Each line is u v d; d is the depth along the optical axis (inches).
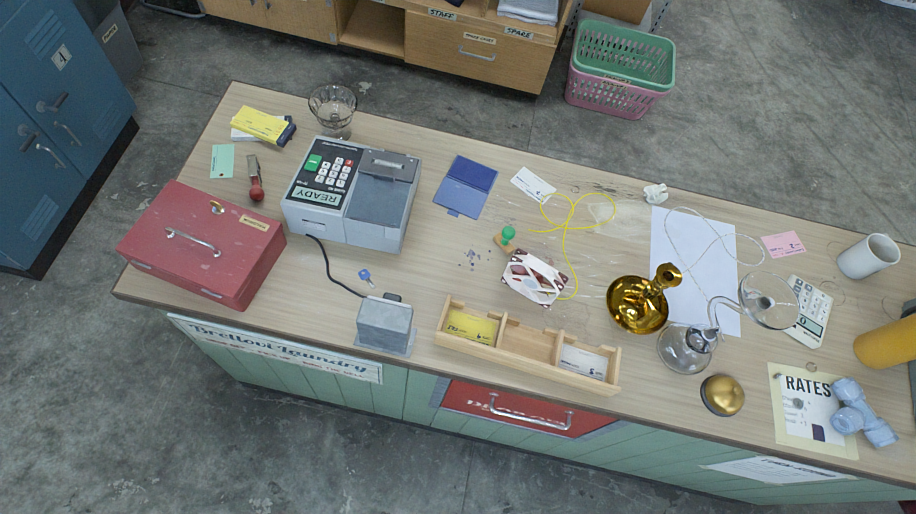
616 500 71.49
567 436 55.78
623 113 102.43
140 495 65.30
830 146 107.05
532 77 95.64
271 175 46.05
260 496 66.77
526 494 70.52
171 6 103.46
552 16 86.95
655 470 62.87
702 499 72.86
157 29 100.33
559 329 42.60
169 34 100.11
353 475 69.12
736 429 40.54
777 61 117.24
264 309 40.51
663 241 47.63
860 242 46.58
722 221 49.50
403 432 72.29
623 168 98.10
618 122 103.25
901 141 110.15
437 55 95.75
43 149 68.53
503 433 62.34
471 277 43.81
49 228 72.72
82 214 81.01
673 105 107.16
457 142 50.11
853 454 40.62
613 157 99.04
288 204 39.59
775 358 43.67
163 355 73.23
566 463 72.93
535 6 87.94
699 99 108.83
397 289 42.55
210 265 38.15
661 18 104.59
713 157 101.97
